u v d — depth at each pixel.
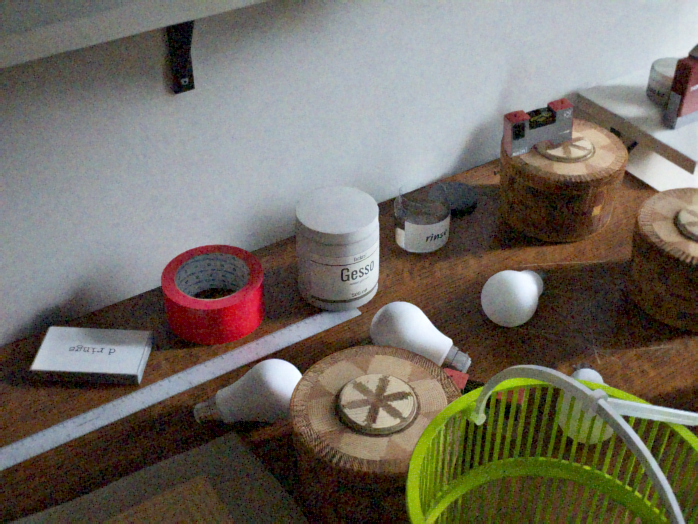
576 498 0.841
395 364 0.839
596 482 0.751
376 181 1.215
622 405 0.591
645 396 0.937
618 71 1.372
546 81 1.295
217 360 0.973
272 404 0.872
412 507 0.616
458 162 1.284
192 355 0.980
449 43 1.156
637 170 1.541
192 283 1.043
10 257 0.974
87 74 0.912
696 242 0.981
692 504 0.836
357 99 1.122
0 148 0.903
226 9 0.692
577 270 1.091
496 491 0.846
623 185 1.228
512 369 0.627
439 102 1.201
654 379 0.956
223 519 0.800
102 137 0.958
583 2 1.251
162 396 0.934
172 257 1.094
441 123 1.224
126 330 0.988
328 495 0.785
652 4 1.333
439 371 0.834
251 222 1.133
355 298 1.024
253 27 0.988
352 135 1.148
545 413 0.724
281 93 1.054
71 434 0.895
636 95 1.333
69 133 0.935
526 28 1.217
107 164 0.979
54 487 0.848
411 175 1.246
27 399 0.931
